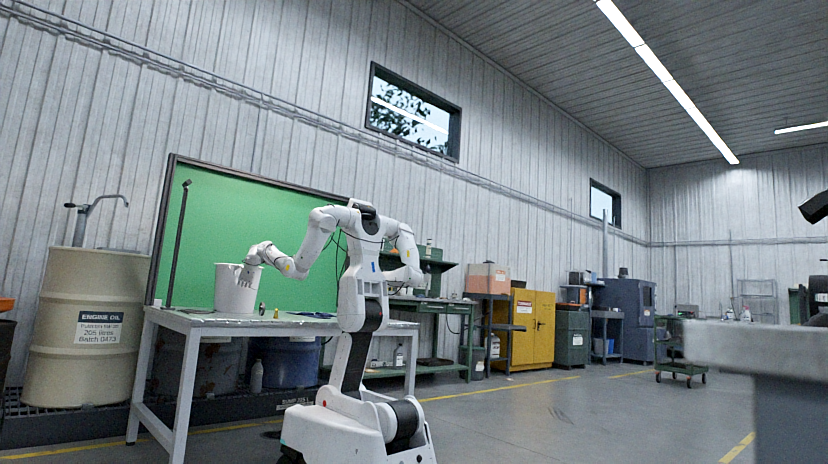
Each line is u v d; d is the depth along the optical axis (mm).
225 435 2569
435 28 5721
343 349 1995
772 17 5088
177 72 3473
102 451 2183
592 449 2817
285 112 4157
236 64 3851
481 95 6330
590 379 5666
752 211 9139
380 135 4930
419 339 5167
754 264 8978
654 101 7399
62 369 2361
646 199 10760
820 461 257
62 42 2986
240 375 3622
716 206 9647
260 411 2970
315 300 3176
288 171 4120
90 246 3046
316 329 2241
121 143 3214
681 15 5205
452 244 5649
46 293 2437
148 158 3332
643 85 6903
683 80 6661
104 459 2091
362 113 4775
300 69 4280
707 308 9466
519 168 6895
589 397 4494
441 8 5464
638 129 8601
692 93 7027
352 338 1981
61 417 2243
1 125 2758
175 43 3508
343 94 4620
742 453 2932
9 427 2101
